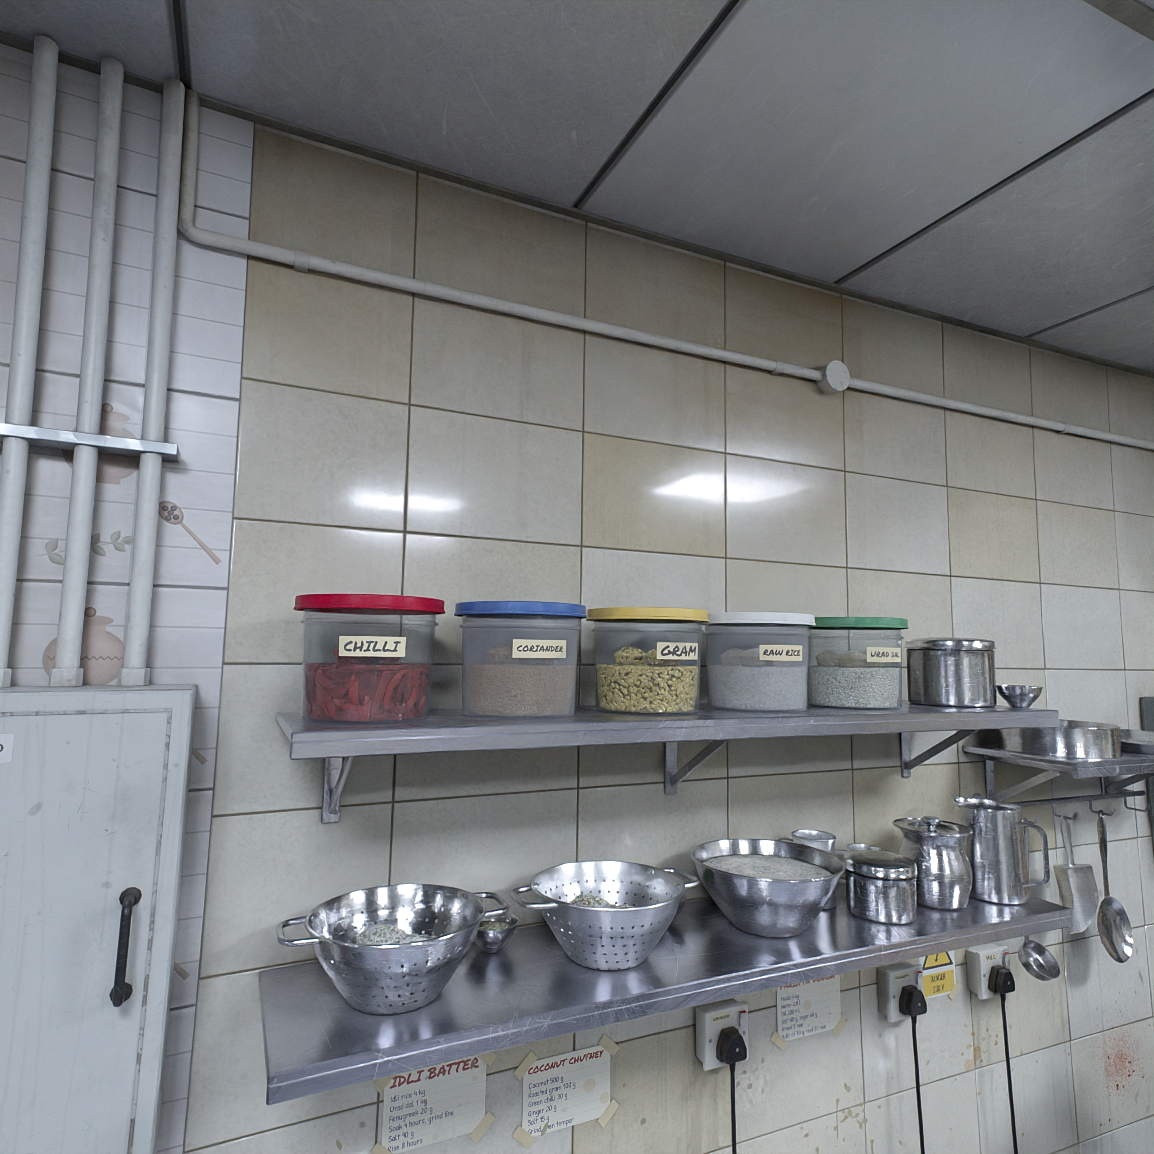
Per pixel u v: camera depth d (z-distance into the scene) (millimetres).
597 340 1326
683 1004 978
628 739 978
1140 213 1313
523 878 1179
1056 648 1791
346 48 974
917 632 1601
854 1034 1430
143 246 1031
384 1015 889
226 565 1037
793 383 1514
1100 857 1786
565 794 1222
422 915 1040
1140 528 1979
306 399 1103
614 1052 1216
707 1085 1286
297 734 807
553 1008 909
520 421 1249
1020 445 1804
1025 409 1823
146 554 960
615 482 1315
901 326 1664
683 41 953
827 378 1510
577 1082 1186
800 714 1133
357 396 1137
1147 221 1337
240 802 1019
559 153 1164
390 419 1154
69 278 990
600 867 1179
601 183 1238
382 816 1096
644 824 1279
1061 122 1093
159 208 1007
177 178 1021
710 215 1319
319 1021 875
